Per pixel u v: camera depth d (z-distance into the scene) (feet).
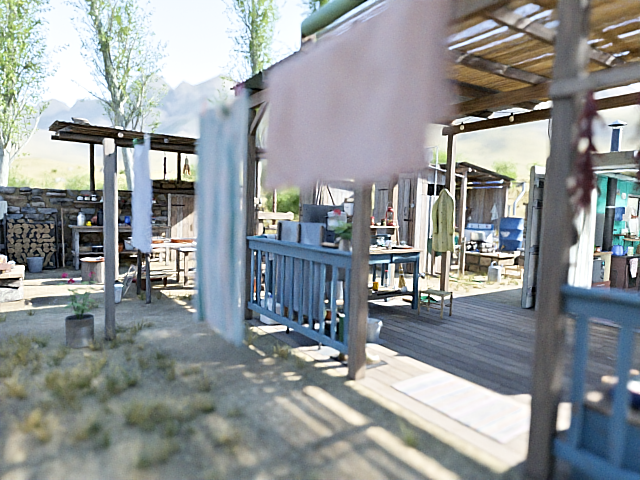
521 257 33.163
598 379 10.279
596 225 20.183
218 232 5.028
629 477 5.365
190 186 30.805
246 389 9.129
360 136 2.781
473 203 39.103
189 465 6.377
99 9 35.153
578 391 5.869
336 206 16.758
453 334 13.796
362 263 9.571
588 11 5.746
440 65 2.356
